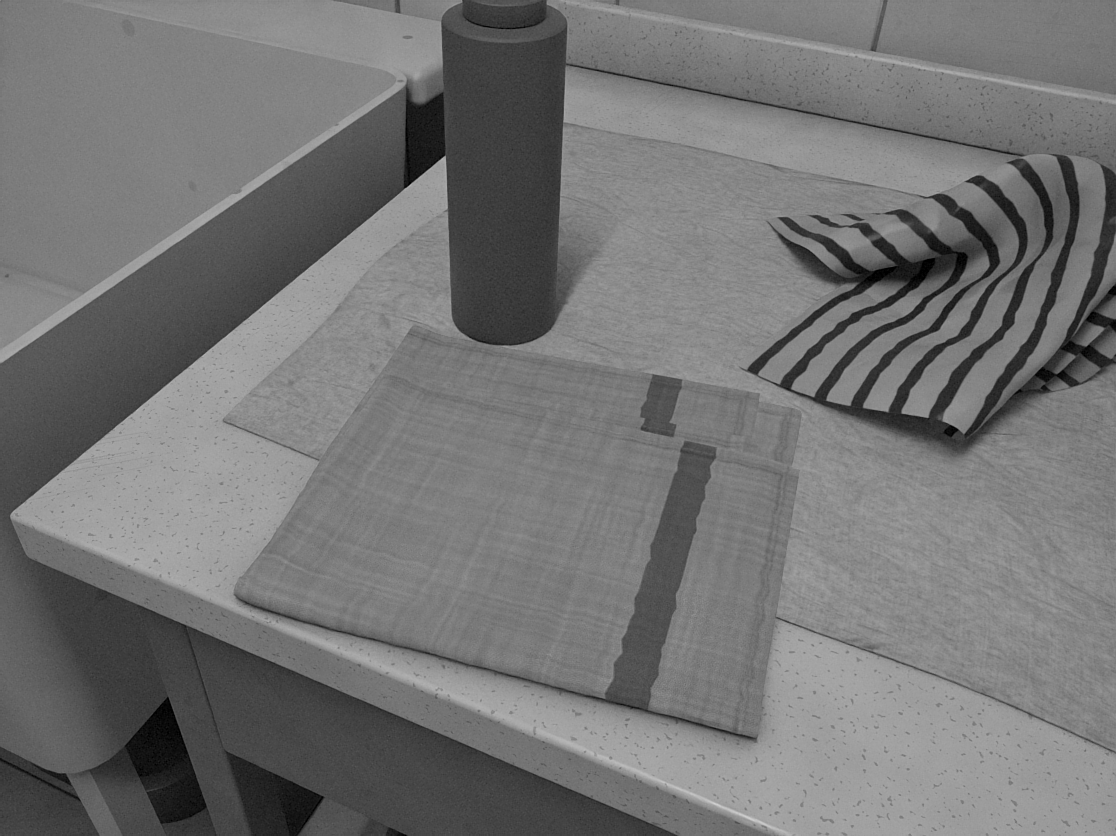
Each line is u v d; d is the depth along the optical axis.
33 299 1.074
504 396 0.491
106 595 0.630
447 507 0.431
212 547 0.417
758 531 0.427
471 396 0.489
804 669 0.380
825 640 0.391
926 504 0.449
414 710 0.381
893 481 0.459
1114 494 0.457
